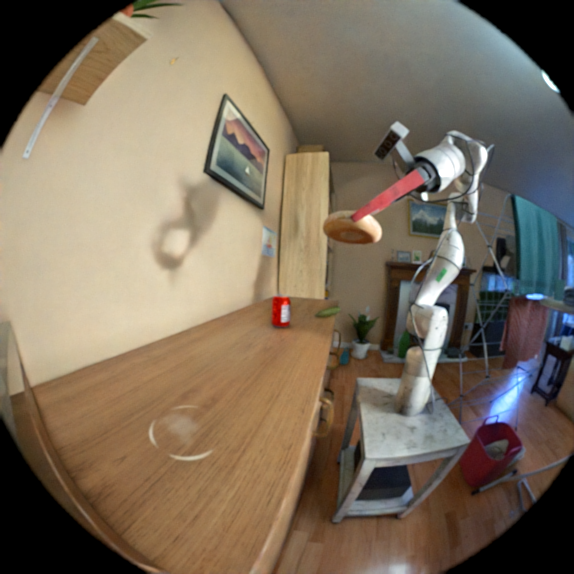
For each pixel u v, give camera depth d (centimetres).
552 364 81.7
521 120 41.2
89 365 25.1
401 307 214.2
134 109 25.5
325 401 40.3
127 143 28.7
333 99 111.6
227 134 66.8
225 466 14.8
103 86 12.5
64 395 12.9
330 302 124.2
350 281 228.6
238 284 95.4
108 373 24.9
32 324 11.9
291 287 148.9
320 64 75.4
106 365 27.0
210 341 51.3
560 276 117.1
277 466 15.9
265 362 42.6
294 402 28.8
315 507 46.4
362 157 201.2
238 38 45.5
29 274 11.6
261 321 75.4
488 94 44.4
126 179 32.4
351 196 220.4
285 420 24.3
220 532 6.2
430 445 31.2
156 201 43.8
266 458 17.0
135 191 36.1
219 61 44.8
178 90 35.7
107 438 11.6
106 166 25.5
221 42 38.4
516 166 99.2
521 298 54.8
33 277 12.7
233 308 91.9
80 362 22.9
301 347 52.5
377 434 39.7
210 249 71.9
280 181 141.0
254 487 12.6
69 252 21.4
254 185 98.7
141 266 42.1
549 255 42.3
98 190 25.6
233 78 58.4
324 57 68.5
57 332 18.1
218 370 36.7
